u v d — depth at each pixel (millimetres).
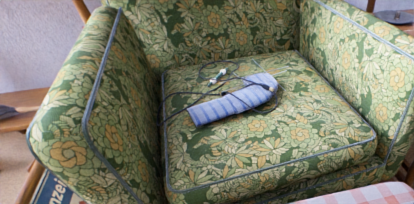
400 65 458
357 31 553
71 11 965
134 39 630
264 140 489
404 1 1332
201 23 756
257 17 801
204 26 764
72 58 398
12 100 1020
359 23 554
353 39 566
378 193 370
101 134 324
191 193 426
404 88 465
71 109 310
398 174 852
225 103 529
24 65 1044
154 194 443
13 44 985
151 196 432
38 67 1063
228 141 486
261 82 587
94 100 347
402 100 481
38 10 936
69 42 1033
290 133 504
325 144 493
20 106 990
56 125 290
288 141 489
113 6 672
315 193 561
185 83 643
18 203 484
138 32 718
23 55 1019
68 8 956
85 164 311
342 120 538
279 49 890
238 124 521
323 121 532
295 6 826
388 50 481
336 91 647
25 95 1046
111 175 344
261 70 693
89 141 305
